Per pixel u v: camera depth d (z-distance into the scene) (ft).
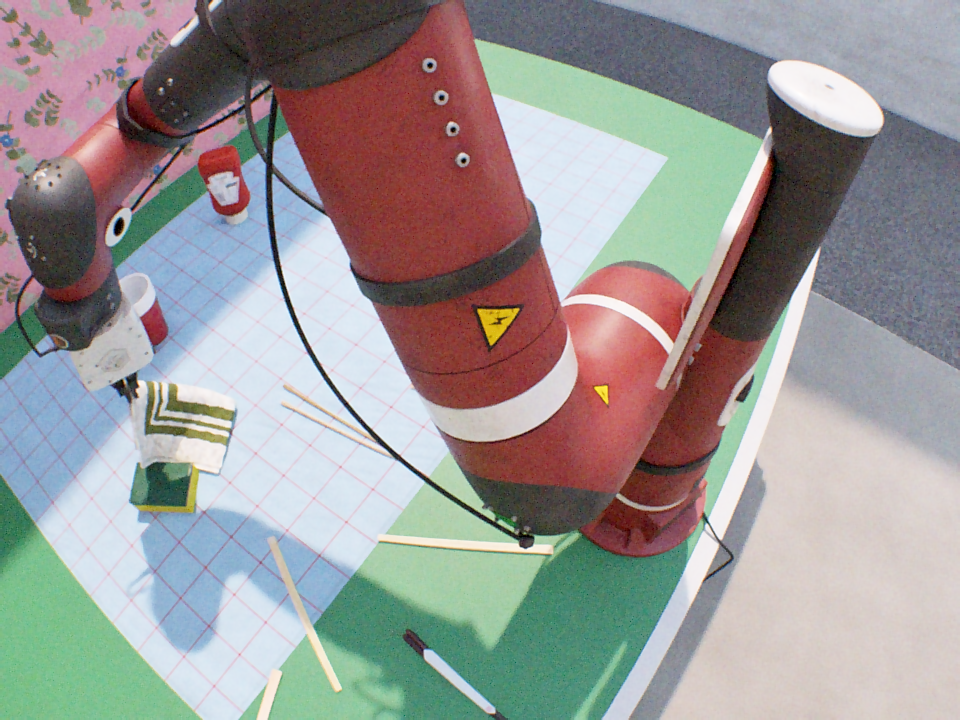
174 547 2.345
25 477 2.479
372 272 0.949
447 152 0.802
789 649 4.397
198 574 2.280
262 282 3.306
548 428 1.179
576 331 1.538
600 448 1.340
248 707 1.950
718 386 1.648
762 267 1.266
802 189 1.065
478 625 2.221
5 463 2.517
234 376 2.912
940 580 4.655
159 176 1.701
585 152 4.102
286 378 2.912
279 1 0.667
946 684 4.092
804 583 4.773
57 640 2.017
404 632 2.195
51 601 2.116
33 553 2.243
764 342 1.513
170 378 2.894
